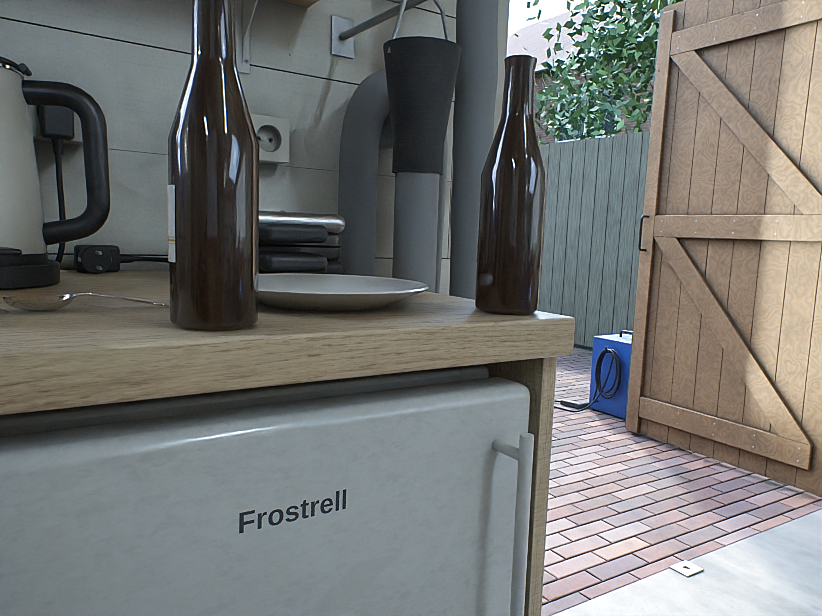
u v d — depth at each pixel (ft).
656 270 10.223
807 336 8.374
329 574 1.634
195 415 1.511
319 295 1.678
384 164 3.739
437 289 3.629
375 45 3.618
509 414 1.908
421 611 1.814
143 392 1.270
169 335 1.350
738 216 9.013
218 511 1.453
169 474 1.383
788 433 8.553
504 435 1.907
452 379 2.043
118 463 1.324
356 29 3.331
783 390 8.649
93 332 1.352
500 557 1.959
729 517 7.673
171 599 1.420
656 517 7.566
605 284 17.886
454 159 3.190
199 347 1.319
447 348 1.668
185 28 3.071
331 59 3.485
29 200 2.141
